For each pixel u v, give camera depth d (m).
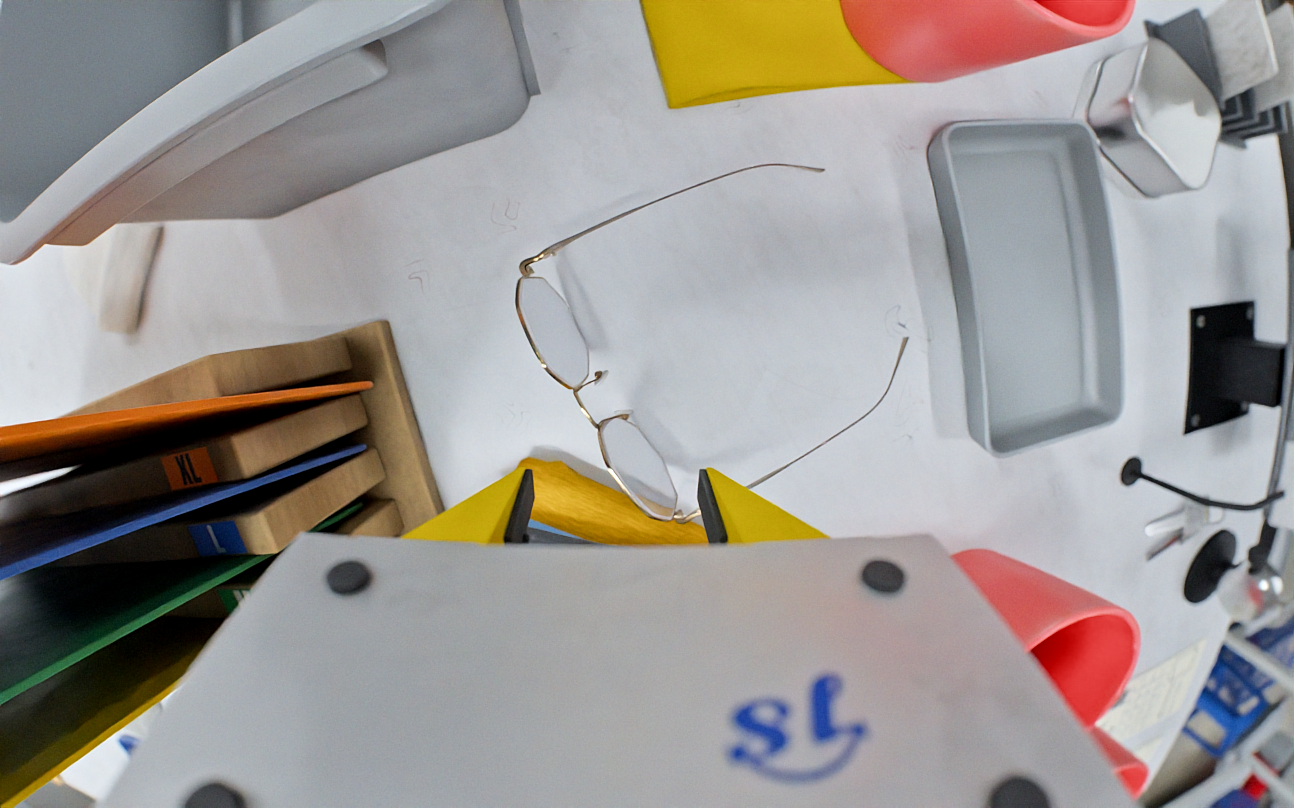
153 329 0.238
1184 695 0.271
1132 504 0.233
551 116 0.206
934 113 0.195
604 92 0.202
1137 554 0.241
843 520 0.242
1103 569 0.244
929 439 0.231
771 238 0.214
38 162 0.102
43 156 0.103
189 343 0.239
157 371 0.244
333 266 0.226
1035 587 0.177
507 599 0.055
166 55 0.152
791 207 0.210
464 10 0.099
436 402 0.239
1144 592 0.247
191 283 0.230
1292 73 0.100
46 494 0.156
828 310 0.220
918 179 0.203
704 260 0.218
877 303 0.218
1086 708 0.168
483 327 0.229
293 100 0.091
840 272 0.216
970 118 0.194
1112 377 0.200
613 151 0.209
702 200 0.212
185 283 0.231
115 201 0.095
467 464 0.245
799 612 0.053
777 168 0.207
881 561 0.058
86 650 0.079
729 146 0.206
